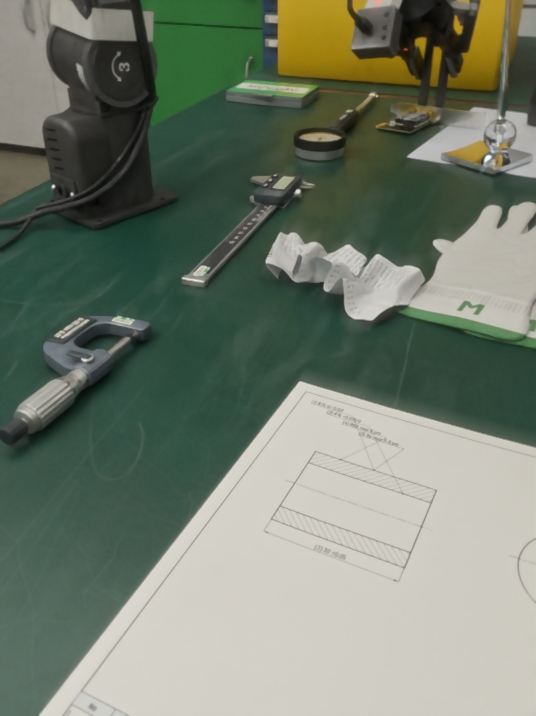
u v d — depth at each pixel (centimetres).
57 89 309.9
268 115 91.5
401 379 42.1
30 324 47.7
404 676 26.2
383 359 43.9
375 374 42.5
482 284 51.1
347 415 39.0
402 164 74.9
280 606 28.7
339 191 68.4
